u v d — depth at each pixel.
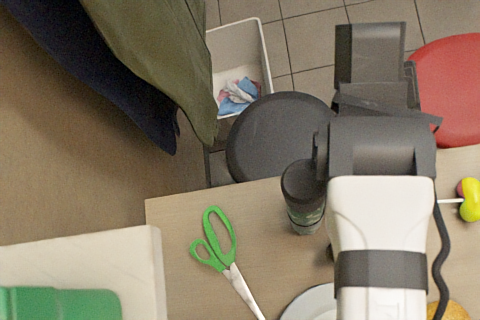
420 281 0.206
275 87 1.426
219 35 1.302
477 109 0.810
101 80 0.518
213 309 0.637
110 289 0.230
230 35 1.307
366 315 0.207
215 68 1.469
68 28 0.438
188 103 0.599
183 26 0.657
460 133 0.816
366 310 0.208
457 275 0.537
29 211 0.457
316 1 1.422
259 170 0.942
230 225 0.635
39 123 0.496
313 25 1.413
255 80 1.449
